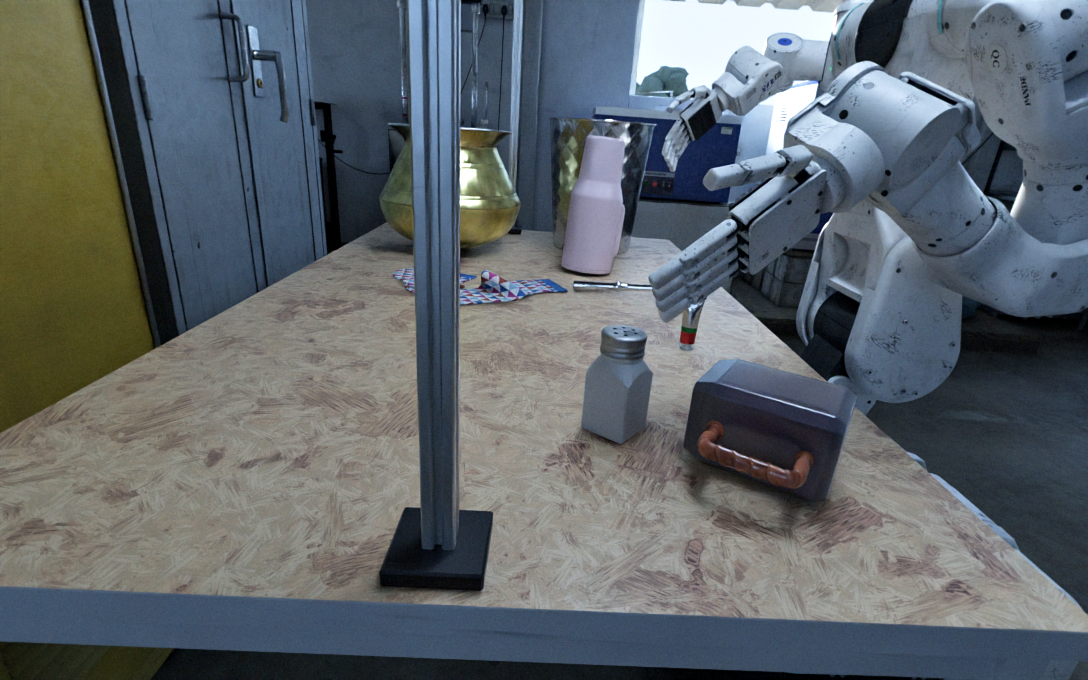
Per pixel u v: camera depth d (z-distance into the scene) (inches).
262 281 45.69
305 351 24.75
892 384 32.63
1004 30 21.47
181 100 34.82
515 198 45.72
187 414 18.99
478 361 25.01
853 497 17.05
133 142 31.62
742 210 18.16
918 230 23.03
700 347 28.71
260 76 43.01
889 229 30.48
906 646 12.79
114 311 30.87
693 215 123.96
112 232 30.35
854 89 19.10
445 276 10.66
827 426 15.49
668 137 46.24
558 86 140.55
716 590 13.11
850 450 19.75
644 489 16.70
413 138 9.74
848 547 14.86
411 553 12.92
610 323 31.41
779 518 15.83
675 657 13.39
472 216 42.24
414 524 13.86
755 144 144.63
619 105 141.88
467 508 15.31
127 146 31.71
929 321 31.21
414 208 10.19
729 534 15.03
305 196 52.46
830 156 18.40
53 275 26.98
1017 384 104.27
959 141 20.30
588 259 40.82
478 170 42.57
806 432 15.79
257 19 42.51
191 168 36.20
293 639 13.04
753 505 16.32
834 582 13.61
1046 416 91.66
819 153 18.78
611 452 18.54
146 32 31.47
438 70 9.36
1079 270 24.04
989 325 126.34
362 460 17.13
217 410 19.38
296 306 30.48
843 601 13.06
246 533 13.83
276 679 40.06
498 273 40.56
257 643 13.07
